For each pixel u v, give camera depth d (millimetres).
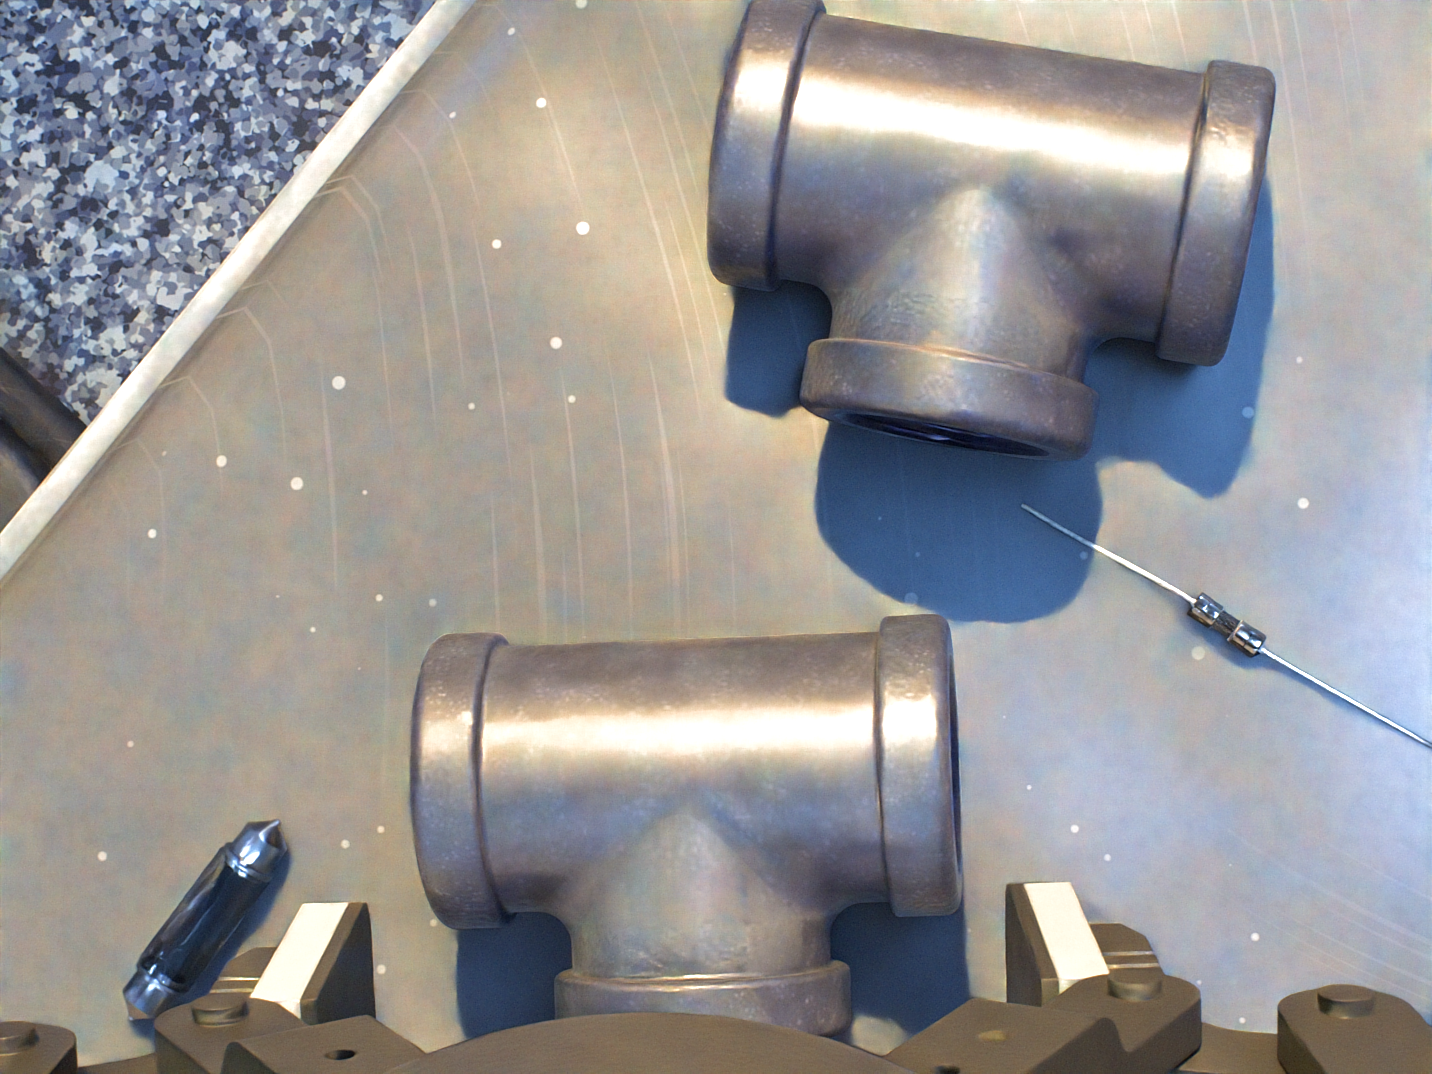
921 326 332
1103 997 249
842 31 341
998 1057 219
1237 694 360
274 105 924
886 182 334
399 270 377
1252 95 331
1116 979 249
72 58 934
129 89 930
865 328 337
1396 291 360
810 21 340
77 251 930
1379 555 358
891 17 371
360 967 288
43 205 932
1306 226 362
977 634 365
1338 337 361
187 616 380
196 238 925
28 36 936
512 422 374
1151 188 329
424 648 374
